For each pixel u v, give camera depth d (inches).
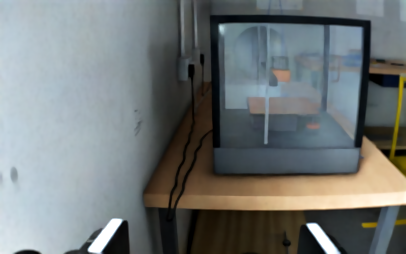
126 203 26.89
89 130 19.97
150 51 34.49
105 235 4.93
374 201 29.38
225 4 111.38
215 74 31.17
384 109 116.43
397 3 102.83
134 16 28.50
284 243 56.29
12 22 11.64
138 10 29.61
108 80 23.03
